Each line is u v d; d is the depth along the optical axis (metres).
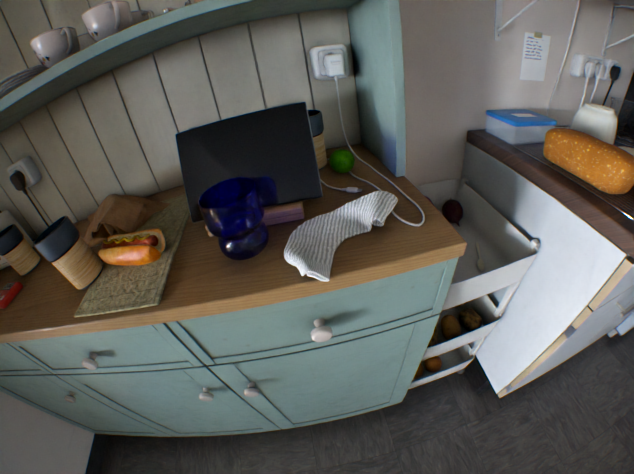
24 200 0.558
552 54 0.548
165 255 0.423
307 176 0.449
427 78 0.595
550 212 0.460
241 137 0.431
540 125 0.545
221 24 0.398
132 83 0.473
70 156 0.532
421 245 0.354
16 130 0.440
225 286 0.352
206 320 0.366
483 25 0.500
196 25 0.345
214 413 0.655
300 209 0.431
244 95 0.553
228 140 0.431
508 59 0.562
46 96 0.359
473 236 0.709
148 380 0.477
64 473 0.599
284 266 0.366
